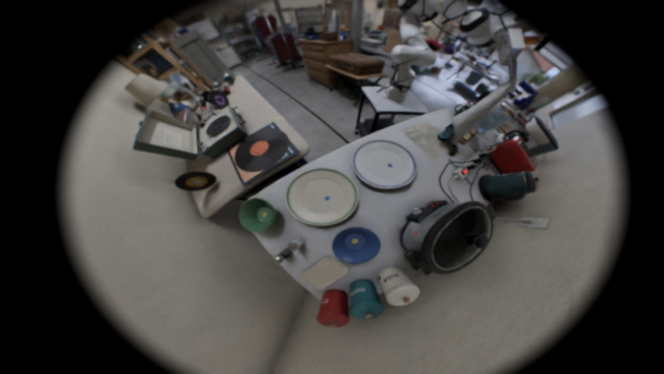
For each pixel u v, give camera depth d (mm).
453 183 440
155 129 202
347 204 403
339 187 419
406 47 224
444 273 226
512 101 678
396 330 189
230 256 459
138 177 195
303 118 1333
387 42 580
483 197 426
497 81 836
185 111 355
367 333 212
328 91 1440
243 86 574
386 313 279
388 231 410
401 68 350
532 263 120
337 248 346
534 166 266
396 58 290
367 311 227
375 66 781
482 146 481
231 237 558
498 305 102
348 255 349
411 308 256
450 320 145
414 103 600
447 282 285
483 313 109
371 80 1311
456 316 147
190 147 372
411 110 586
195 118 432
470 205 257
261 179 458
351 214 419
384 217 418
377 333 200
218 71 1104
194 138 389
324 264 383
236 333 153
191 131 403
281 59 1385
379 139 433
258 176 437
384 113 606
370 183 406
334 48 723
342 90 1334
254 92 553
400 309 273
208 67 881
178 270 198
